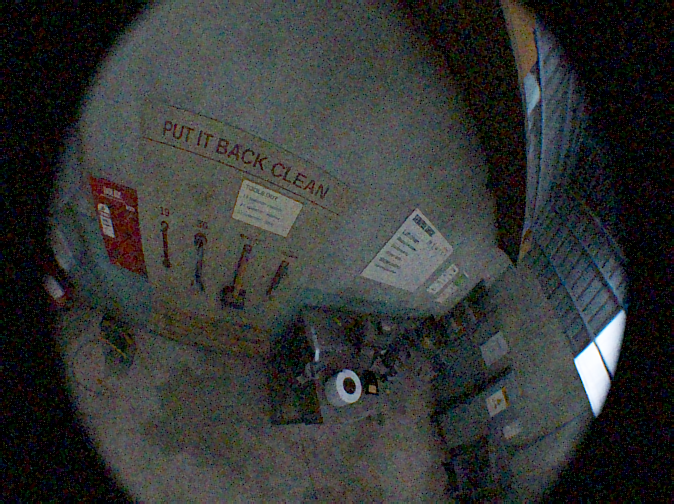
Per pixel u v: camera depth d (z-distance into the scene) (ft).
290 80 1.142
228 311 2.840
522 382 4.530
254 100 1.170
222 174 1.422
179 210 1.443
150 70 0.479
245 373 4.386
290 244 2.256
